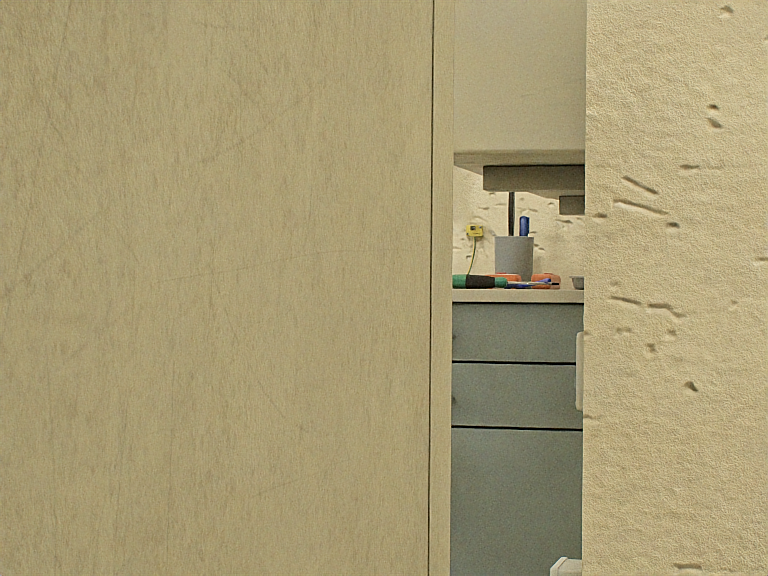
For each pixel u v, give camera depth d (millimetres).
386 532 611
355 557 570
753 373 1688
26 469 331
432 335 679
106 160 367
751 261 1689
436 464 692
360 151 572
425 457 672
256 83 465
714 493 1696
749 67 1690
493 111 2019
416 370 656
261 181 470
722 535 1694
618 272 1717
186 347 415
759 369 1687
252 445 464
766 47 1687
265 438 475
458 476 3080
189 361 417
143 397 388
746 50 1691
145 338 389
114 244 372
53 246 342
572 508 3035
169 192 403
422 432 667
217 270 436
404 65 632
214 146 433
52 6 341
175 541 409
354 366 567
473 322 3075
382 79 600
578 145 1997
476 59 2024
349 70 558
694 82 1702
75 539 353
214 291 434
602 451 1720
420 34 658
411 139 644
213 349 433
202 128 424
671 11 1707
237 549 453
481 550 3070
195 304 421
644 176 1712
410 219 644
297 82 502
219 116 436
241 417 455
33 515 334
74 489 353
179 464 411
